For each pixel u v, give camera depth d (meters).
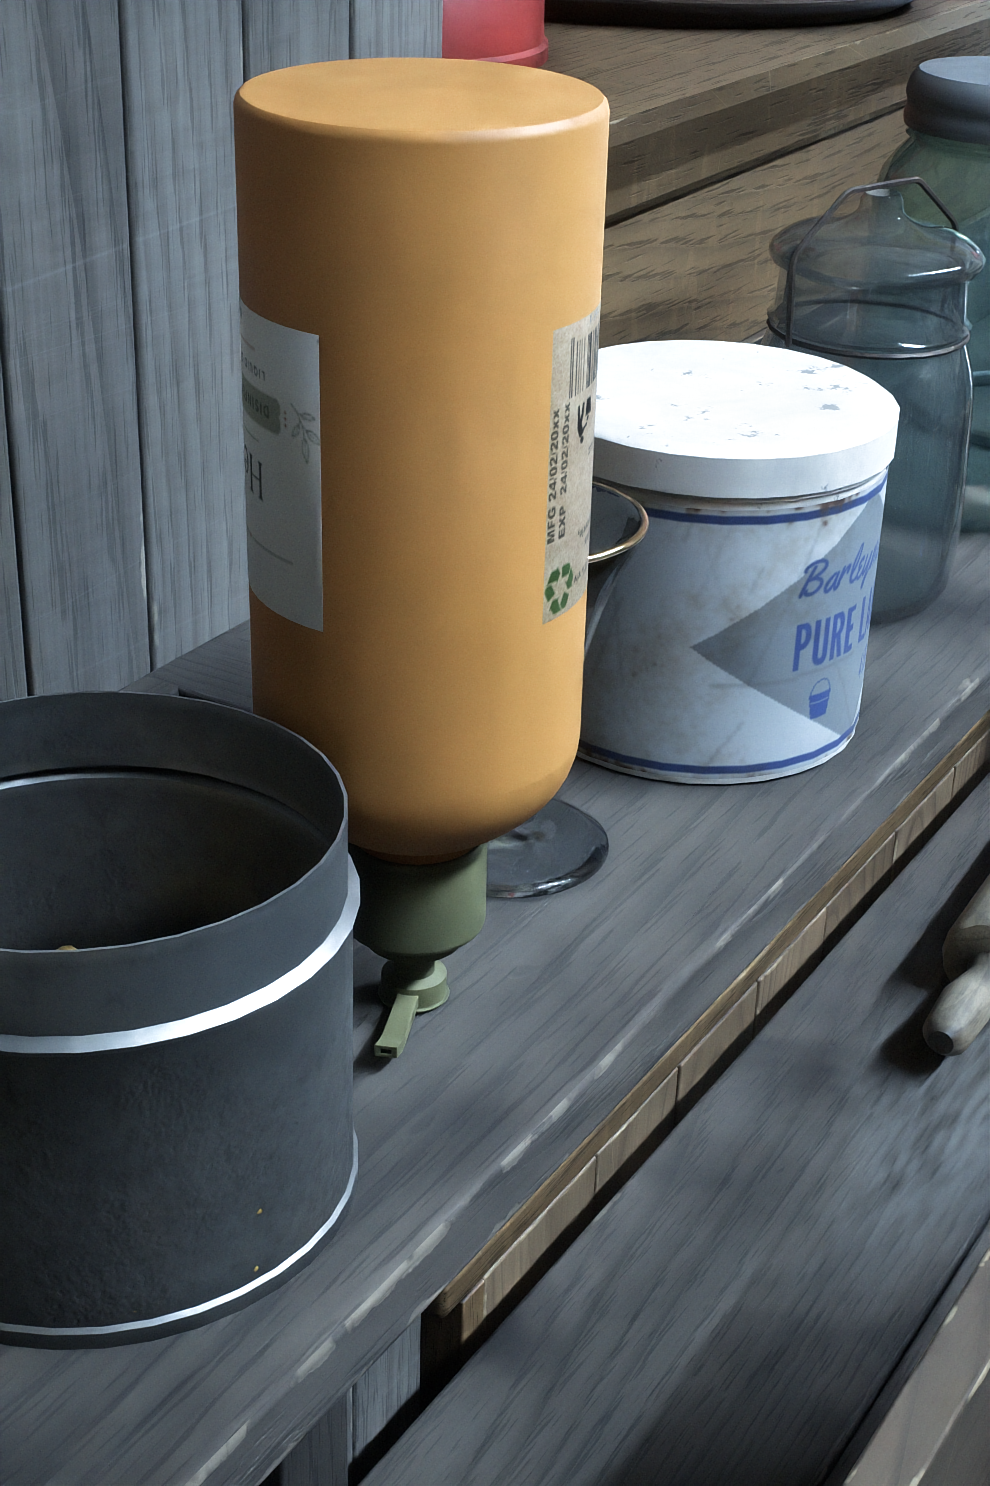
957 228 0.779
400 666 0.475
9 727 0.498
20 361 0.595
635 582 0.647
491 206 0.430
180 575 0.685
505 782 0.495
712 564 0.638
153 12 0.604
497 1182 0.504
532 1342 0.963
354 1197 0.491
